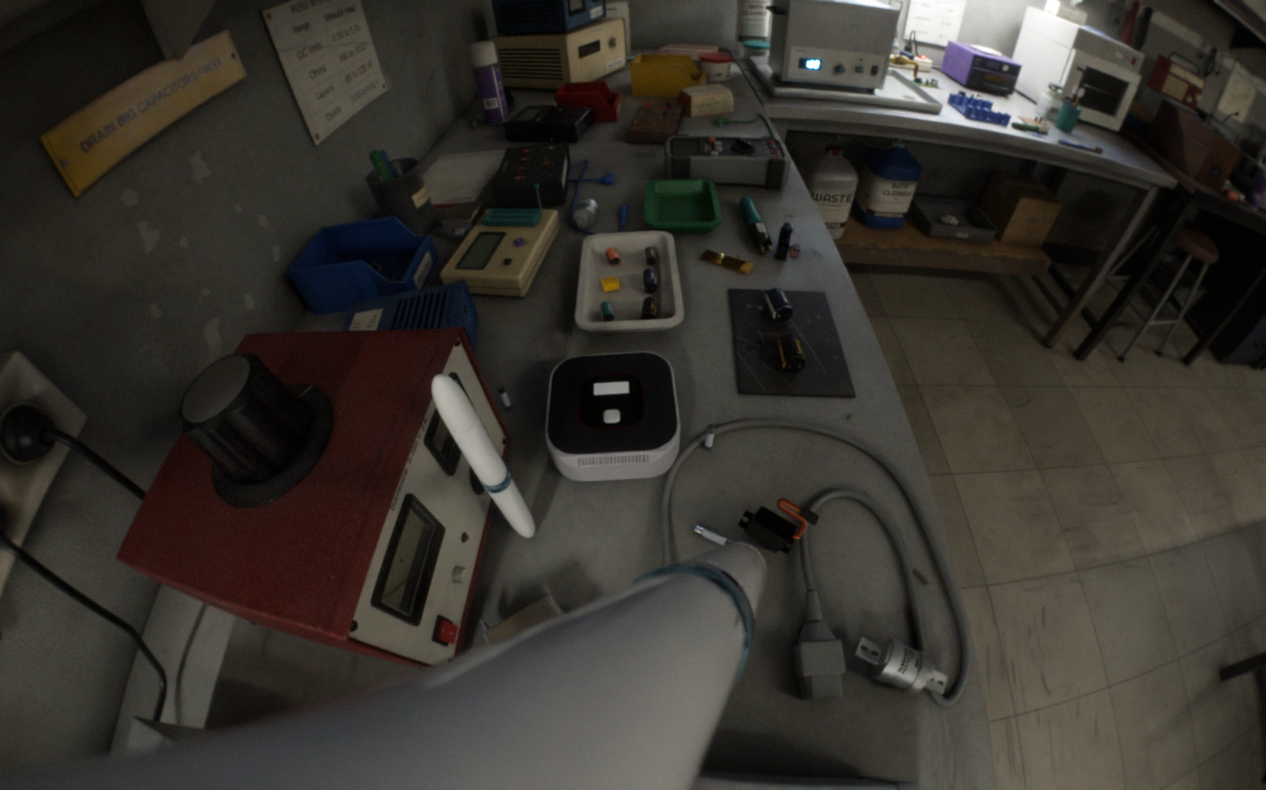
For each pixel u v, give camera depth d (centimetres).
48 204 20.4
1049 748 69.5
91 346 26.1
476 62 79.5
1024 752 70.6
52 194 20.5
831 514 33.8
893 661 24.4
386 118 69.2
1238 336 119.8
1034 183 135.8
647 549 33.2
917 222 150.8
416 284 52.8
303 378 26.9
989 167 149.3
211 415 18.5
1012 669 83.0
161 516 20.8
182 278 35.5
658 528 34.2
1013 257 139.2
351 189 62.4
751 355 44.1
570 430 35.6
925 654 24.7
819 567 31.4
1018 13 102.5
